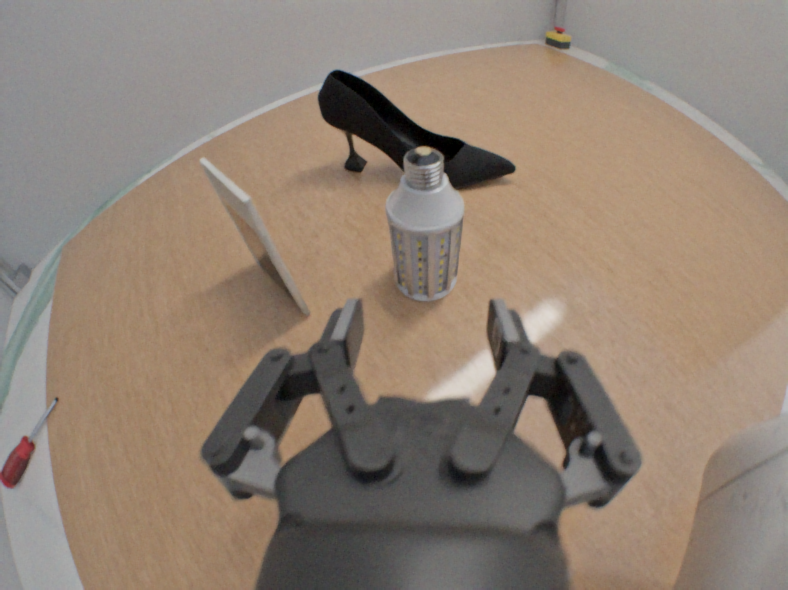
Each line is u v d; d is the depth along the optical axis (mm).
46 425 244
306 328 294
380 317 293
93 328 322
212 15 395
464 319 284
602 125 468
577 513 181
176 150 556
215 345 292
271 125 541
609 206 347
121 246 407
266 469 88
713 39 373
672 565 129
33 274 432
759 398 180
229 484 86
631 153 416
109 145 442
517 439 86
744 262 277
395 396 107
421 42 690
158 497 208
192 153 536
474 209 357
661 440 196
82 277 385
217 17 404
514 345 123
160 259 373
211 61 468
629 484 183
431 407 101
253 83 559
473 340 272
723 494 53
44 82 253
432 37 692
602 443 78
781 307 226
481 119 478
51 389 273
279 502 74
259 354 283
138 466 224
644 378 229
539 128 457
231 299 321
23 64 192
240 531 196
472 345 269
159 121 487
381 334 284
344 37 586
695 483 164
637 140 442
